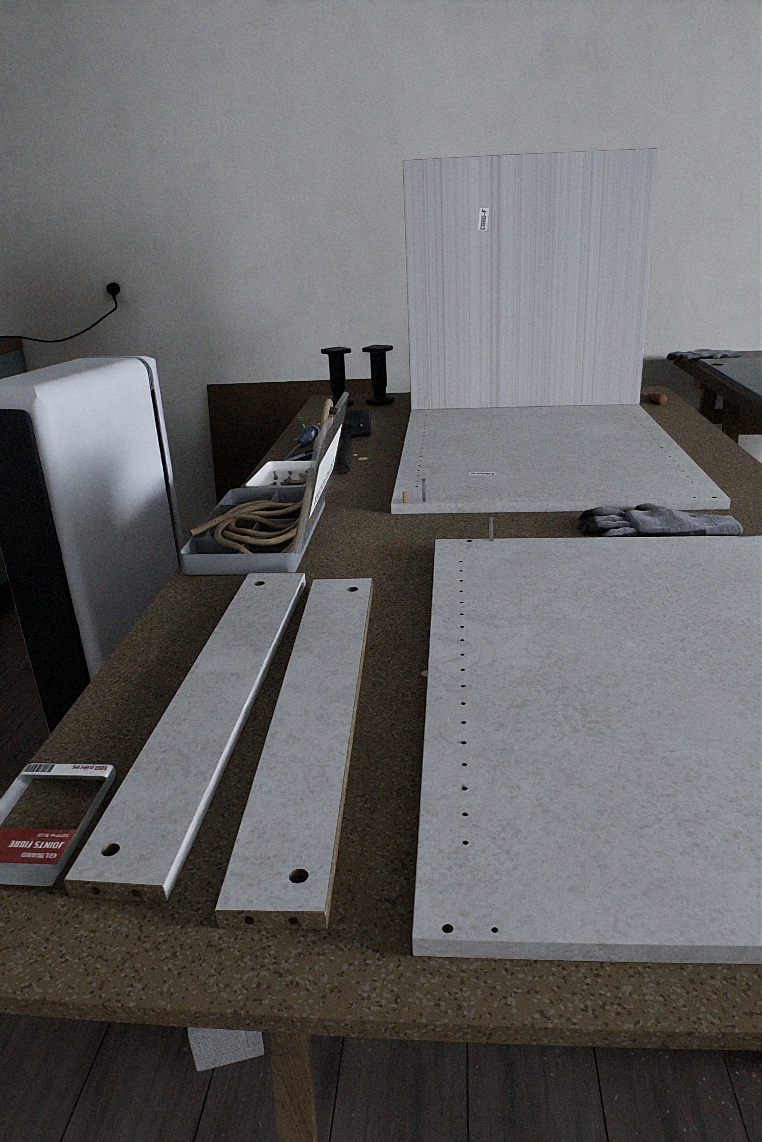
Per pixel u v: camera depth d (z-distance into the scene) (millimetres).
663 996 497
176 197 2566
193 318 2725
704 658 836
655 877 566
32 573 1467
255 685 839
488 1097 1177
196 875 614
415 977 521
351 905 580
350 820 664
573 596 985
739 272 2509
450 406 1958
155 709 832
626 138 2381
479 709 772
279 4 2312
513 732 735
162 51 2390
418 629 965
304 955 541
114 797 677
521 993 506
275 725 764
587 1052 1233
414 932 533
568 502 1306
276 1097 886
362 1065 1234
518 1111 1154
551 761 693
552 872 576
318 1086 1206
